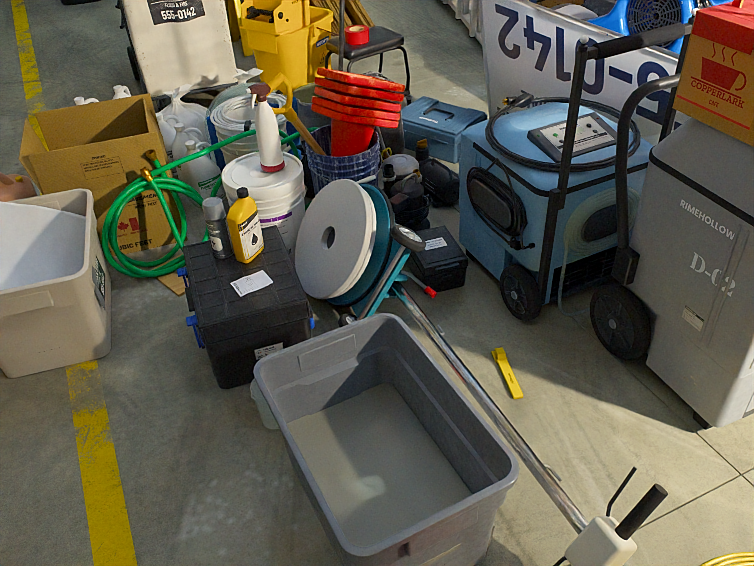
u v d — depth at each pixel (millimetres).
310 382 1804
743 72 1450
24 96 4111
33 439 2039
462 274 2456
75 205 2466
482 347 2249
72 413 2111
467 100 3765
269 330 2048
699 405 1904
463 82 3961
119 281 2628
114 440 2021
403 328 1787
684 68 1583
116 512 1829
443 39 4533
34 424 2085
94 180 2538
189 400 2130
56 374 2249
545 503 1786
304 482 1745
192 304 2119
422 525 1338
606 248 2278
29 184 2706
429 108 3375
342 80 2504
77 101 3299
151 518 1809
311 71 3697
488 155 2216
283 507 1815
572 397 2063
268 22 3519
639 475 1839
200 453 1967
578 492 1807
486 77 3225
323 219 2384
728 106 1509
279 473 1900
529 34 2792
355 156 2596
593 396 2062
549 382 2115
